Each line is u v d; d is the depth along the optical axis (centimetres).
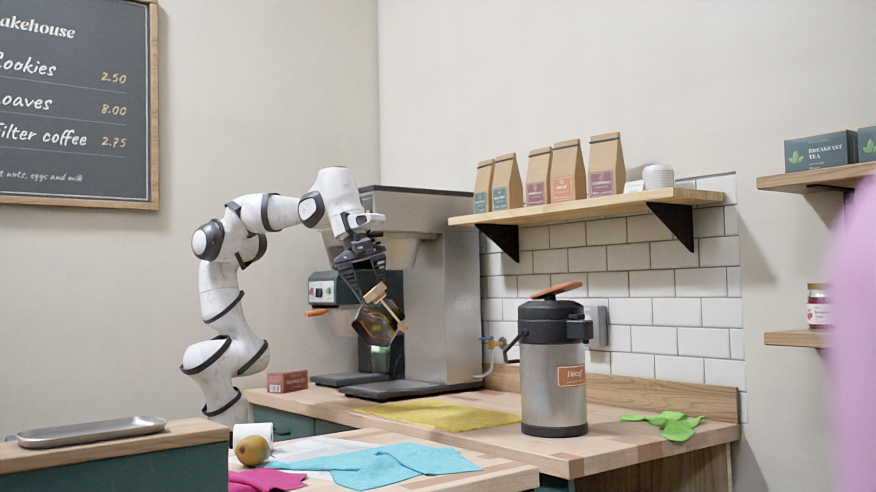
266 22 298.2
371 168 323.2
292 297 297.5
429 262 264.8
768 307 189.1
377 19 329.8
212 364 211.0
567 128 242.2
